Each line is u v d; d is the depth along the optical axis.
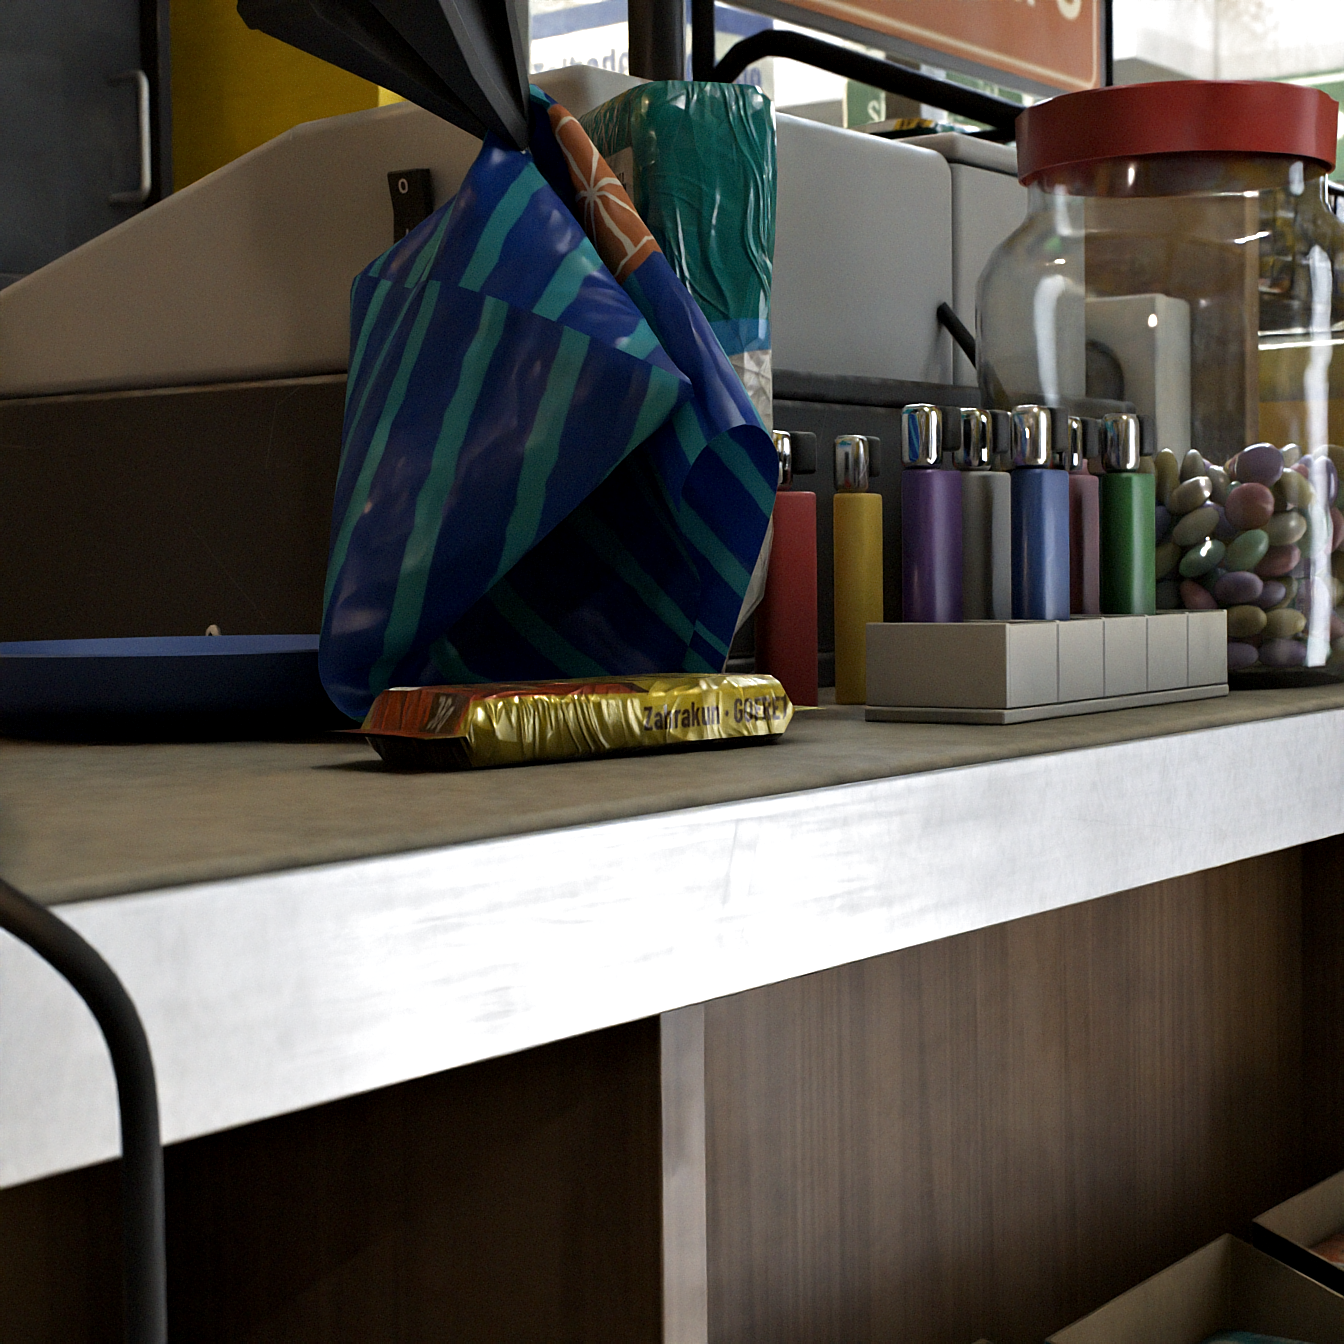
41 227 2.542
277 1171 0.631
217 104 2.755
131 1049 0.362
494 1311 0.590
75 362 1.019
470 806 0.508
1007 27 1.932
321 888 0.440
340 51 0.676
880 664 0.749
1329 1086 1.295
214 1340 0.647
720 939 0.540
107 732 0.716
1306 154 0.903
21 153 2.520
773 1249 0.898
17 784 0.577
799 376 0.933
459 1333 0.597
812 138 0.975
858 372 1.004
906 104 2.316
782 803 0.559
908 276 1.035
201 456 0.964
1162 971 1.162
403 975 0.458
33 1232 0.625
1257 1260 1.067
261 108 2.716
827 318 0.985
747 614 0.740
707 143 0.727
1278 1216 1.116
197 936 0.416
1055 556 0.766
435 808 0.505
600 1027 0.506
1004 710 0.725
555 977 0.494
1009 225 1.105
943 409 0.754
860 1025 0.945
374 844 0.455
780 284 0.957
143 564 0.986
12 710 0.714
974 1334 1.020
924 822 0.611
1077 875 0.678
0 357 1.047
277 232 0.950
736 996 0.877
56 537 1.015
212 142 2.762
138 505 0.986
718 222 0.730
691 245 0.728
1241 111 0.889
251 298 0.959
